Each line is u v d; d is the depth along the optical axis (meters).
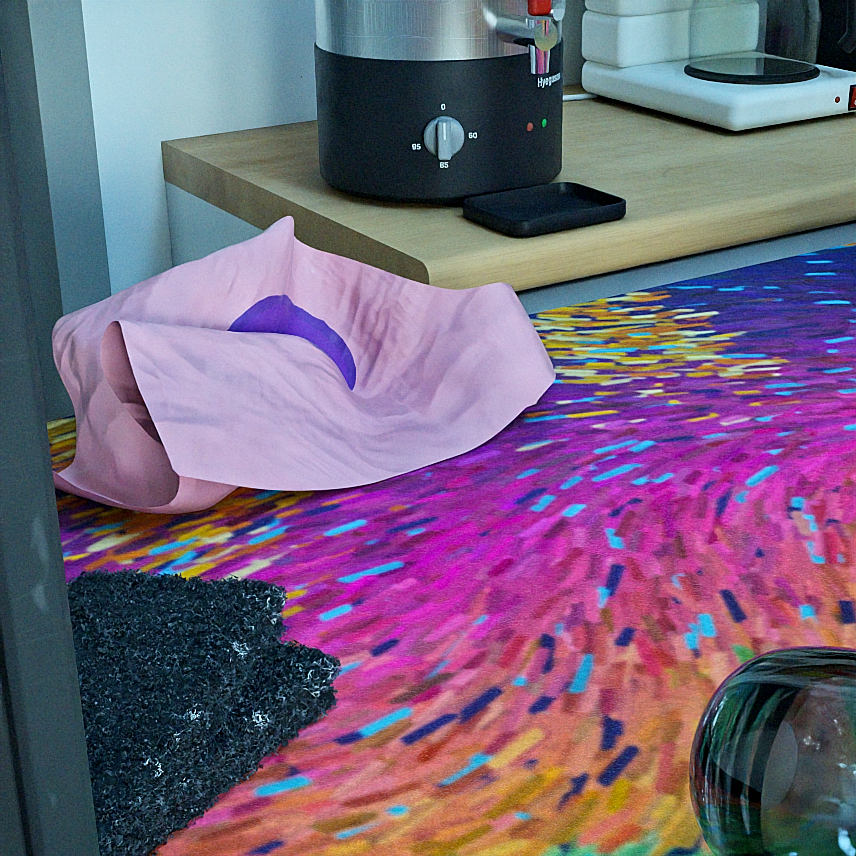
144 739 0.550
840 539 0.768
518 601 0.716
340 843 0.556
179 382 0.805
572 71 1.733
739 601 0.713
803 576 0.733
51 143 1.437
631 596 0.719
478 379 0.905
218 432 0.793
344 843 0.556
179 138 1.514
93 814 0.179
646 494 0.820
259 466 0.801
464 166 1.234
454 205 1.260
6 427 0.157
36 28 1.396
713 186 1.302
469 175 1.238
